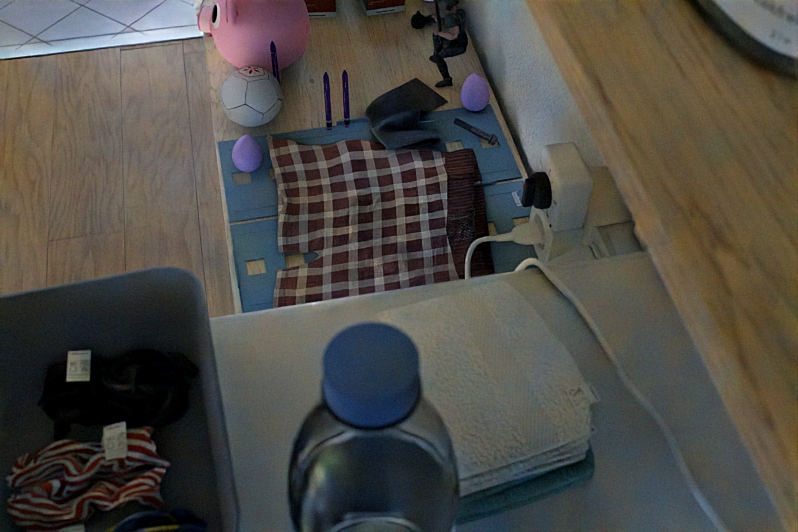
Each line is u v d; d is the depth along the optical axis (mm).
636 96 431
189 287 649
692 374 701
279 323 728
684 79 439
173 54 2873
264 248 1182
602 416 677
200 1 1458
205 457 649
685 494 639
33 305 639
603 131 425
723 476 648
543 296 748
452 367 623
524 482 624
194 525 602
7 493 630
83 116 2685
